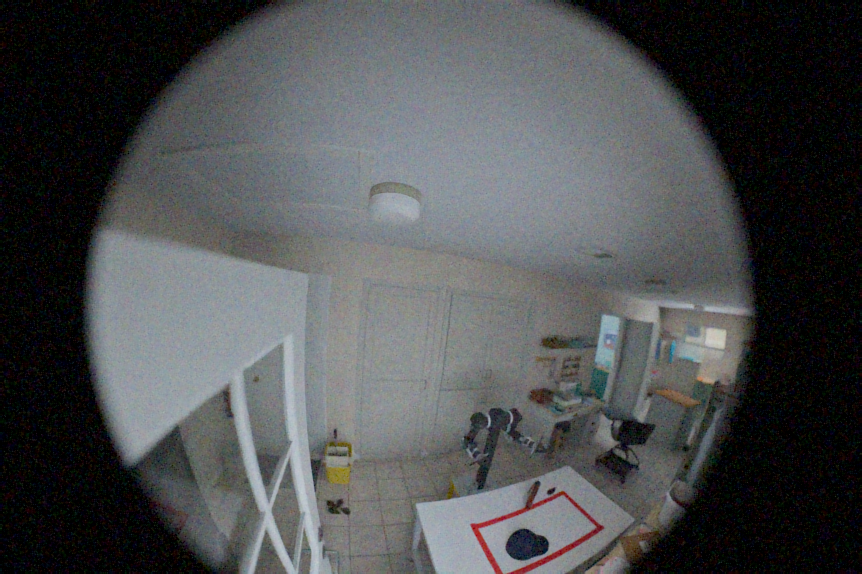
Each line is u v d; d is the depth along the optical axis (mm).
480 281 2537
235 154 563
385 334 2303
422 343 2409
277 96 354
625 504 1350
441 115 451
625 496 1459
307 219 1458
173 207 936
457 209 1100
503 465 2375
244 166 657
